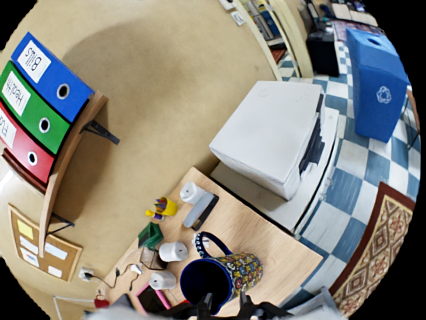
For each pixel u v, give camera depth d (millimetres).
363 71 296
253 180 528
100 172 459
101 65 341
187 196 477
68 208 399
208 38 504
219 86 623
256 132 454
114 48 340
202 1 401
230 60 604
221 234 394
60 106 165
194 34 467
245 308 76
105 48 321
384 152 398
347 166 682
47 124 172
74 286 425
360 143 638
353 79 558
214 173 729
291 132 366
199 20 446
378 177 407
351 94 817
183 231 483
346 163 698
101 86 371
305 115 357
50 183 205
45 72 116
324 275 397
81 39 249
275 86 511
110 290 467
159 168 597
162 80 483
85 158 412
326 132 439
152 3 315
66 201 390
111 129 442
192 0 379
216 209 459
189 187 493
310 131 341
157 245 510
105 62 345
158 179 610
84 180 427
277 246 275
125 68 394
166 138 572
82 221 448
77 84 172
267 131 427
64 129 183
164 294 340
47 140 163
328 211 658
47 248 308
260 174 389
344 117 836
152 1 309
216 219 437
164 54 446
